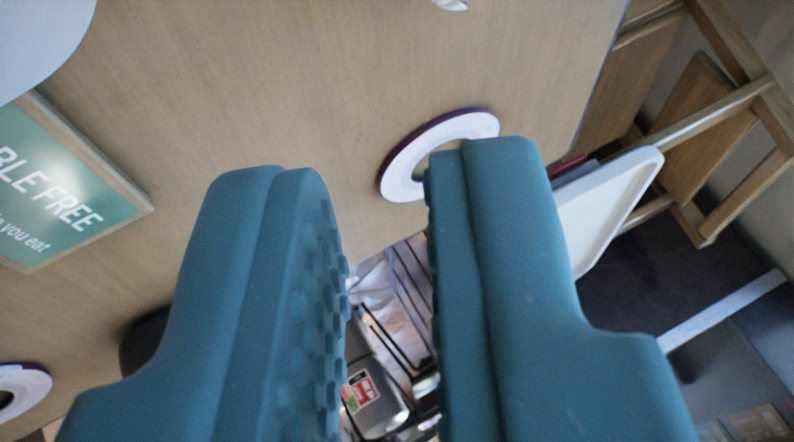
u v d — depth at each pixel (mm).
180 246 424
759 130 1166
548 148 609
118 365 529
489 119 481
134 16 260
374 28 340
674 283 1273
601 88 1018
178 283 53
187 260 54
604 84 1011
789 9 991
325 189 69
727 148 981
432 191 56
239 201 58
